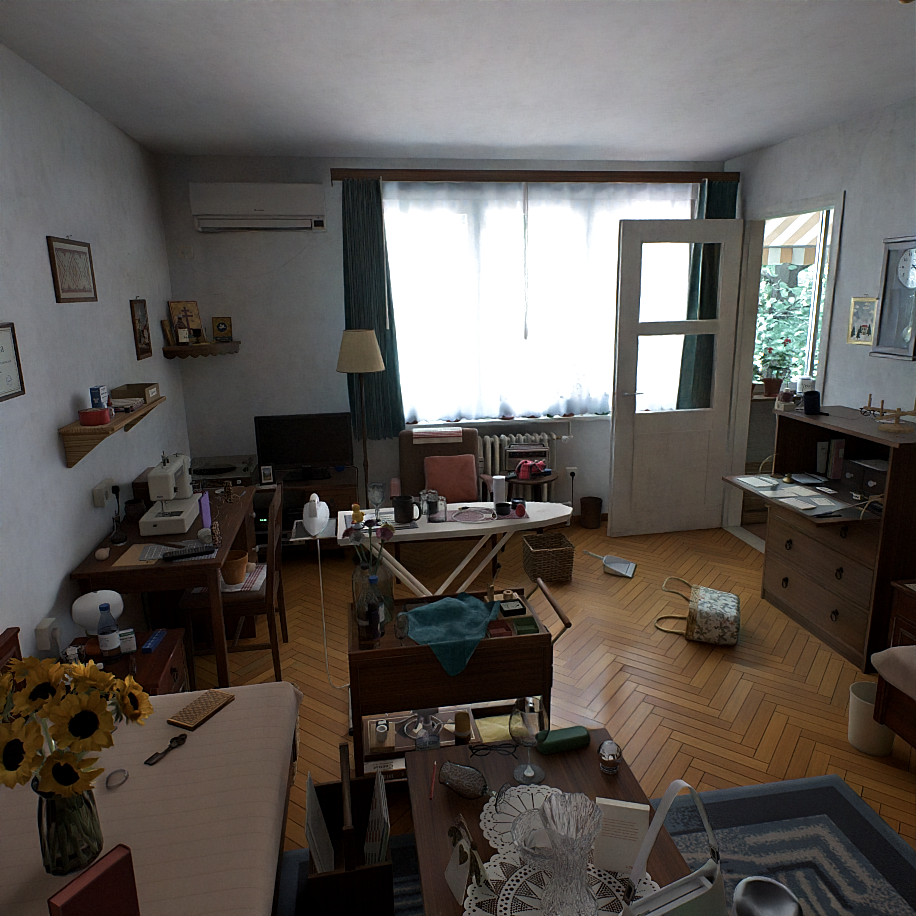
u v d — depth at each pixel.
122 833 1.657
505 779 1.855
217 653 2.800
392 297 4.449
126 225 3.610
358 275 4.416
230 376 4.637
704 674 3.210
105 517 3.072
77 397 2.834
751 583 4.174
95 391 2.838
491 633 2.320
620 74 2.815
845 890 2.060
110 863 1.319
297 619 3.815
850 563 3.236
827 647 3.431
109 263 3.314
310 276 4.576
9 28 2.239
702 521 5.066
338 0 2.052
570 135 3.928
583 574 4.343
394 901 2.044
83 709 1.454
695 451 4.924
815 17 2.259
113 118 3.390
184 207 4.358
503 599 2.597
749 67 2.762
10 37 2.317
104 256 3.251
